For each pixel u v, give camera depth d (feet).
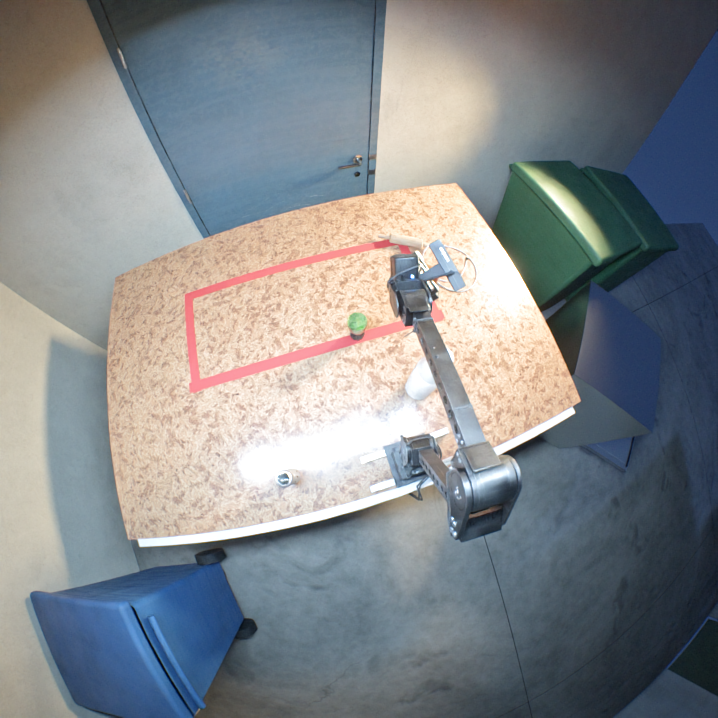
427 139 4.157
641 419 3.180
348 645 4.167
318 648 4.110
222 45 1.912
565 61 2.598
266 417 3.057
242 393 3.143
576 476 5.496
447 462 2.867
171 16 1.303
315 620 4.399
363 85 3.009
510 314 3.568
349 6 1.856
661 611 3.480
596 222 3.813
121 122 2.165
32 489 2.633
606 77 2.733
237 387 3.166
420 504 5.401
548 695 3.048
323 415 3.084
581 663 3.358
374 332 3.432
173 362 3.248
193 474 2.787
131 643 1.526
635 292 7.545
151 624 1.852
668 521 4.703
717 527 4.174
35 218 2.408
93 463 4.604
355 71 2.775
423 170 4.827
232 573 4.705
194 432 2.959
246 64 2.266
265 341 3.370
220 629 3.206
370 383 3.218
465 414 1.360
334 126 3.557
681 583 3.712
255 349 3.332
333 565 4.907
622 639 3.413
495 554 4.943
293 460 2.904
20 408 2.931
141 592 2.403
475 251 3.922
